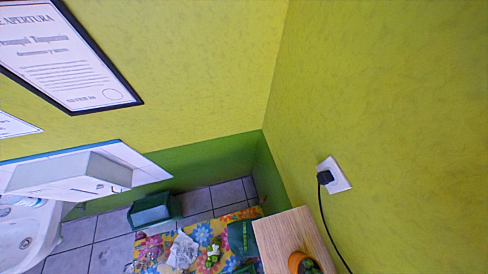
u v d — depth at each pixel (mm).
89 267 1388
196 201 1694
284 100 549
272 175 930
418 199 216
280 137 667
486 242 164
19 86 402
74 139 610
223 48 456
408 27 185
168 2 338
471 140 158
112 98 498
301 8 357
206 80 536
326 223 463
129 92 486
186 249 865
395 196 246
